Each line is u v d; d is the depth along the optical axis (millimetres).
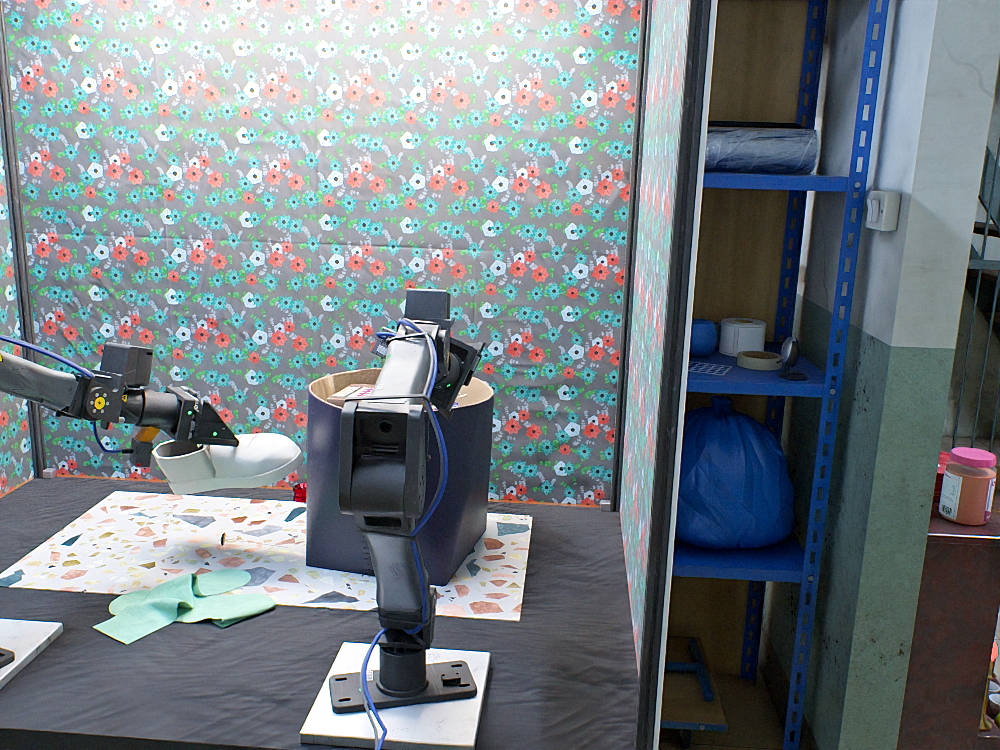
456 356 1346
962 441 4938
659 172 1336
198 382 1907
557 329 1817
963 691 2034
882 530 1842
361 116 1753
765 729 2386
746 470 2067
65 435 1960
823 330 2182
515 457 1887
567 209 1761
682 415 971
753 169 2148
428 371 1124
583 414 1853
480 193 1768
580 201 1756
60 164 1824
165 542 1665
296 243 1821
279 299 1851
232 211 1817
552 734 1151
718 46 2231
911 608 1877
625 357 1803
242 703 1196
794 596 2334
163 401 1481
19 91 1798
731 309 2378
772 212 2315
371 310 1840
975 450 2024
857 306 1952
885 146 1829
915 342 1751
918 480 1814
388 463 992
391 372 1074
